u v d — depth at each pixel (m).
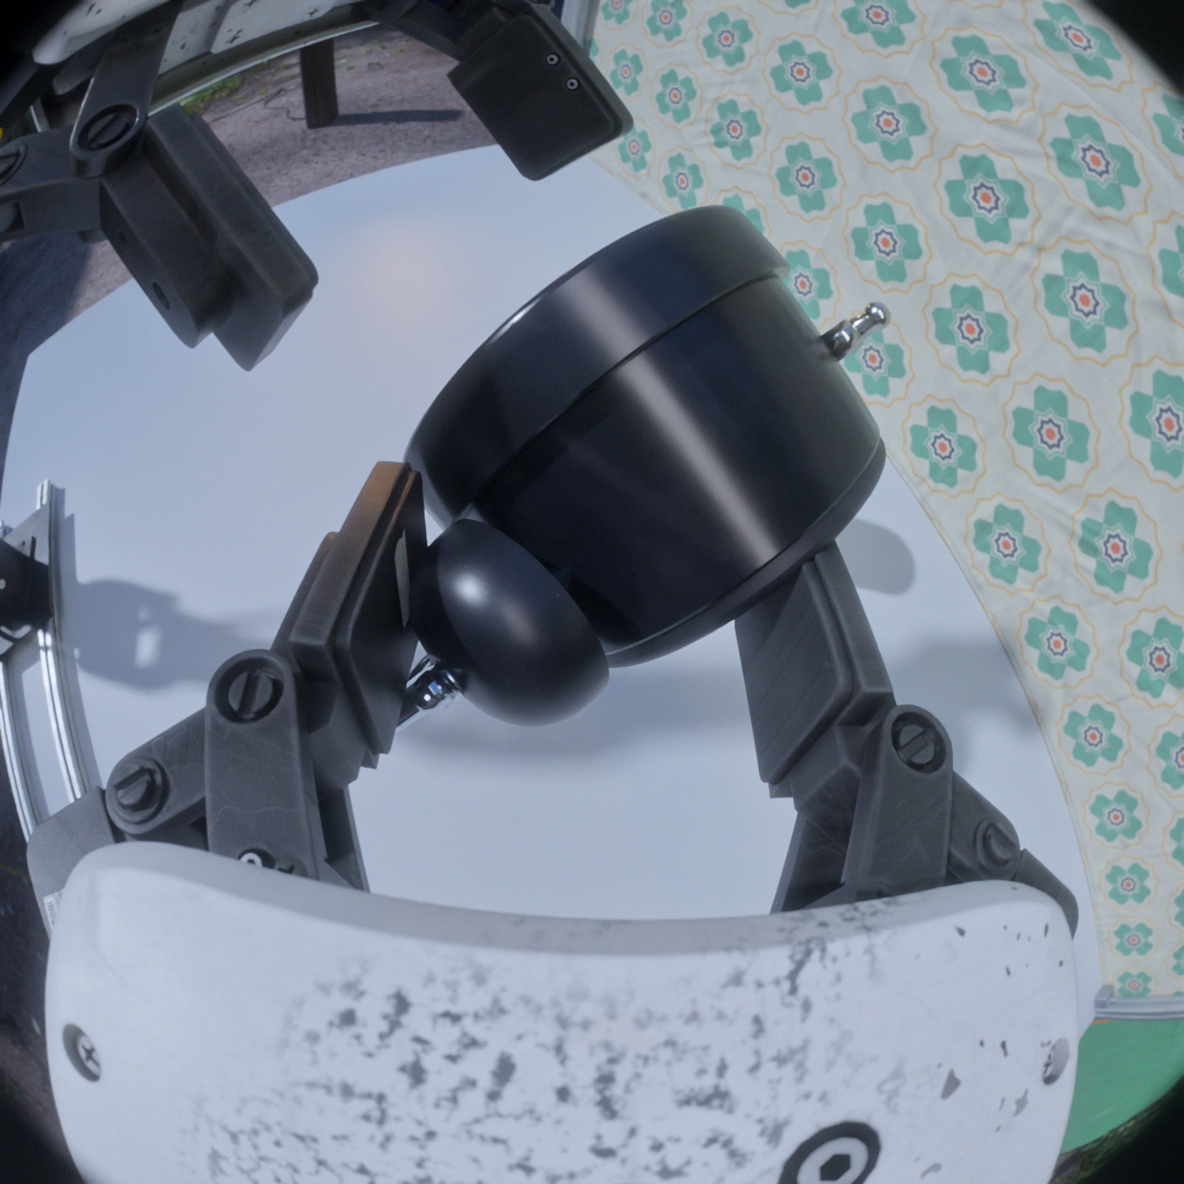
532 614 0.074
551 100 0.081
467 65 0.078
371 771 0.354
